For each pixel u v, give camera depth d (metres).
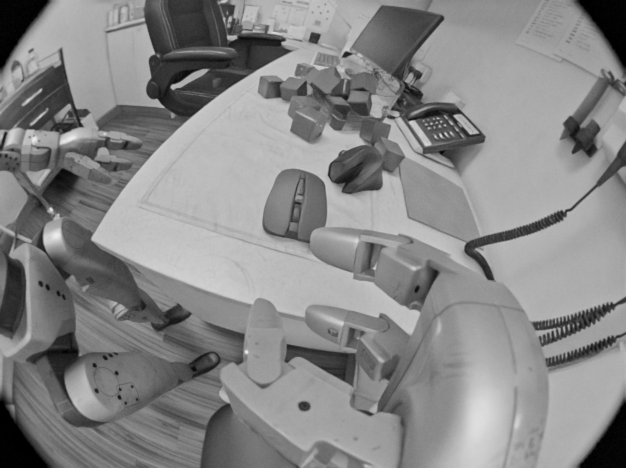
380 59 0.589
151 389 0.192
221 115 0.332
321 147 0.352
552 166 0.214
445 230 0.334
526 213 0.280
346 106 0.386
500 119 0.356
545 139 0.224
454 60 0.546
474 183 0.451
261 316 0.083
